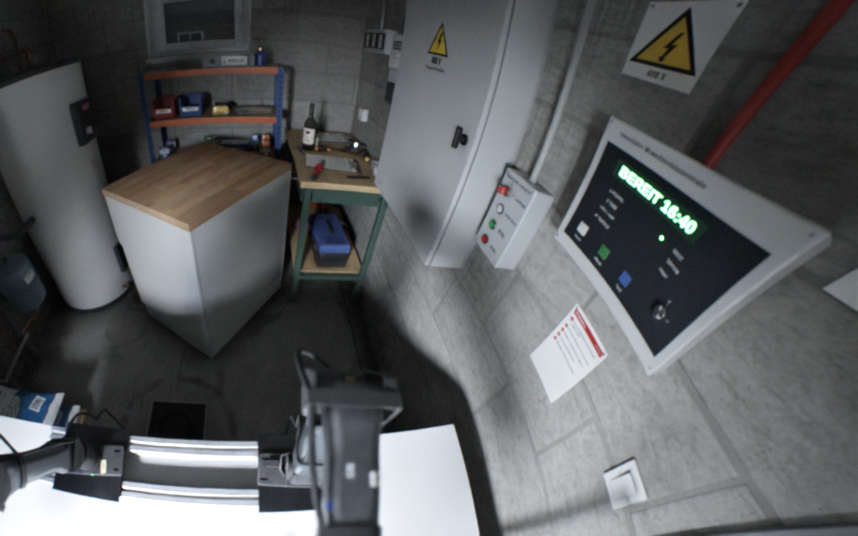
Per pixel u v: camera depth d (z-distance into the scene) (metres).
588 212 0.344
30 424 0.723
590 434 0.372
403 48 0.843
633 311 0.255
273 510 0.581
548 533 0.398
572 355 0.463
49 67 0.942
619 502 0.238
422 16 0.653
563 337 0.496
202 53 1.664
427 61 0.720
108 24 1.419
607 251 0.307
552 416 0.504
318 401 0.276
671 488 0.147
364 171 1.563
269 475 0.626
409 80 0.866
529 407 0.592
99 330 1.931
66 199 1.415
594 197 0.322
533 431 0.560
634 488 0.213
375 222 1.628
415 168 0.942
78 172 1.389
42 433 0.709
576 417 0.425
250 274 1.726
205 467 0.686
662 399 0.209
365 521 0.226
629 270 0.262
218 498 0.608
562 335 0.500
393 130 1.073
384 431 1.488
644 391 0.252
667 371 0.207
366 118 1.731
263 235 1.640
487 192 0.710
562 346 0.498
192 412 1.575
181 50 1.703
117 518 0.584
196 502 0.594
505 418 0.681
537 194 0.500
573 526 0.333
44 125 1.101
